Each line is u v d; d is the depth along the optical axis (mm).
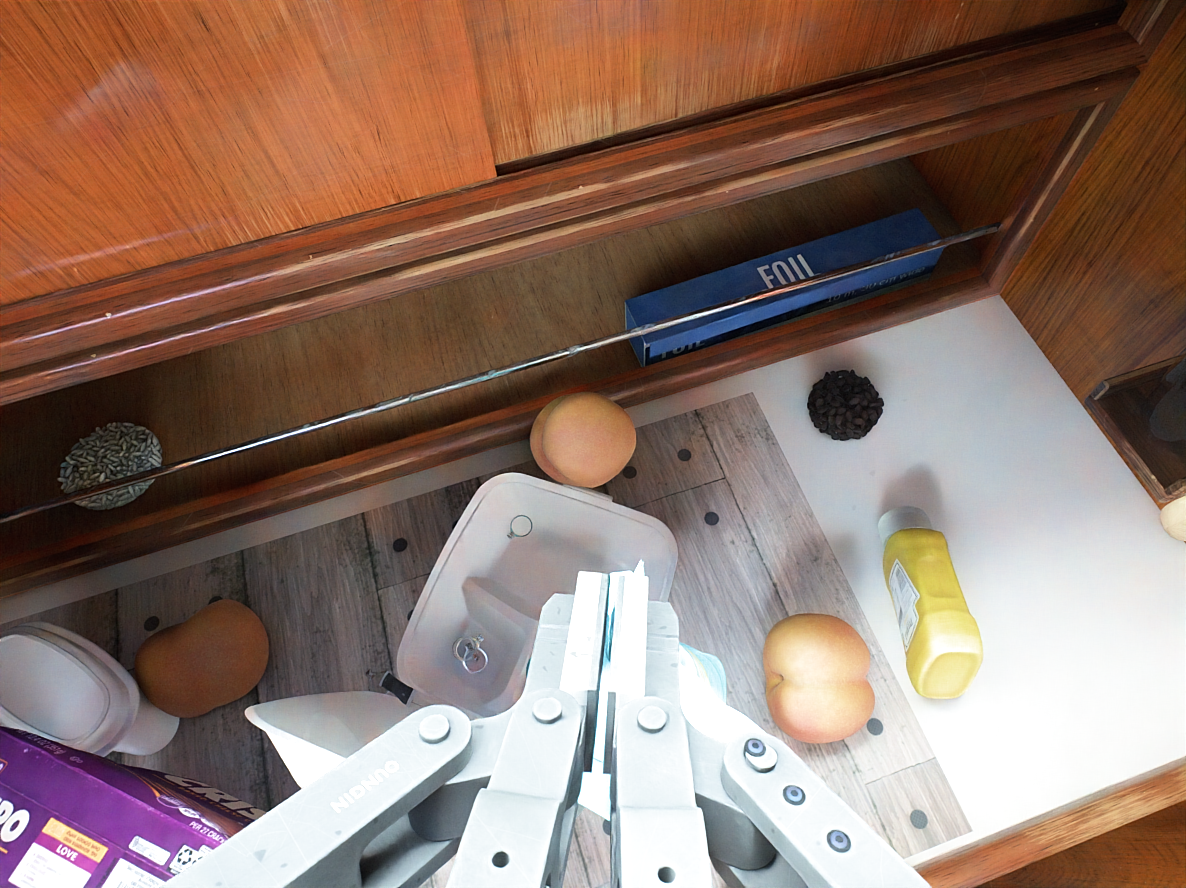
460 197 464
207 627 562
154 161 390
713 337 722
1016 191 717
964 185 785
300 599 650
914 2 472
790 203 834
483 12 391
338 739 472
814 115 484
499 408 720
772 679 571
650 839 106
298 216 446
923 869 512
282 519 687
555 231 484
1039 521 661
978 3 489
